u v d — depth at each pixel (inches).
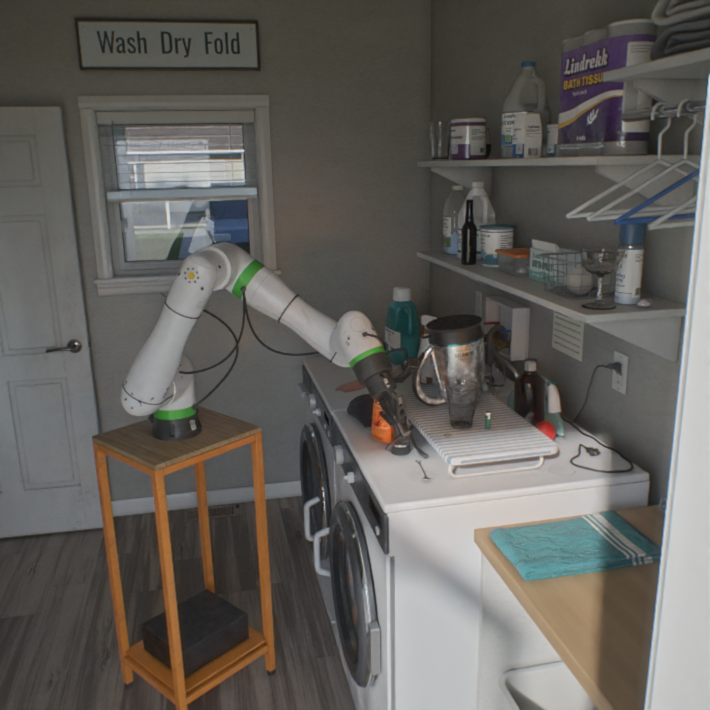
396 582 67.99
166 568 82.52
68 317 129.41
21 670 101.16
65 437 134.90
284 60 131.74
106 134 132.46
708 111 8.04
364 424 85.06
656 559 60.77
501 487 68.87
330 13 131.39
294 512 146.39
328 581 107.16
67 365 131.53
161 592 119.49
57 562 129.27
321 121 135.87
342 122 136.74
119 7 123.81
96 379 138.95
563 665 71.46
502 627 69.76
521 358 104.91
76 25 122.19
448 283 137.22
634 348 78.49
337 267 143.60
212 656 93.55
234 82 130.85
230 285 80.17
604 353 84.58
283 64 131.87
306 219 139.89
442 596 69.51
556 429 81.01
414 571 68.11
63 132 122.13
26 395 131.64
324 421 97.47
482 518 68.25
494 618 69.28
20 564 128.80
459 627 70.87
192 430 87.35
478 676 71.12
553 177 93.52
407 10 134.13
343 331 75.19
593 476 70.80
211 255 75.38
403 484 70.00
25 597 118.70
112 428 142.01
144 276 135.59
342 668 100.46
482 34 112.45
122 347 138.48
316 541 90.34
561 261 73.25
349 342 74.84
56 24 122.40
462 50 121.19
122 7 123.91
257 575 123.97
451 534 67.96
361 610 73.09
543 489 68.92
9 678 99.57
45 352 130.50
